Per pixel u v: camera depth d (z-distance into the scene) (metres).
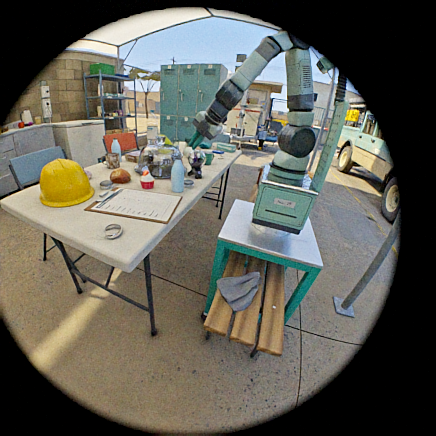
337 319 1.111
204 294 1.262
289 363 0.891
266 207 0.707
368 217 2.506
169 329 1.038
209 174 1.106
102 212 0.642
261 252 0.721
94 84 3.484
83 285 1.241
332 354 0.911
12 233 1.637
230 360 0.909
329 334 1.023
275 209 0.697
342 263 1.600
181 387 0.791
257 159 5.071
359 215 2.533
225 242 0.763
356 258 1.669
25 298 1.083
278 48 0.482
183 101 3.152
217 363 0.895
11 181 2.052
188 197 0.805
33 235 1.646
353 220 2.373
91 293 1.194
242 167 4.192
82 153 2.988
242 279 0.767
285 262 0.699
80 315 1.052
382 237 2.040
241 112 5.316
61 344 0.889
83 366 0.816
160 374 0.834
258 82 7.452
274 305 0.706
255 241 0.748
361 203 2.974
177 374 0.840
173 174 0.800
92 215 0.628
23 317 0.969
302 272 1.487
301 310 1.179
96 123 3.061
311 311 1.171
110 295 1.197
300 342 1.000
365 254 1.728
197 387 0.795
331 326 1.070
